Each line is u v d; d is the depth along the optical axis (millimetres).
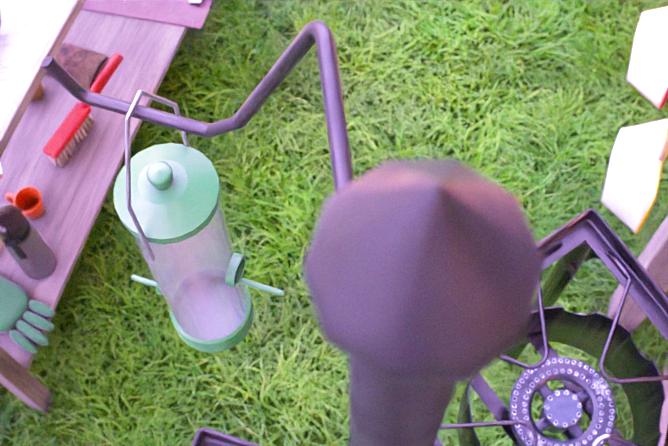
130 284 2148
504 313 147
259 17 2425
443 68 2376
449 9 2466
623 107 2341
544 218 2194
